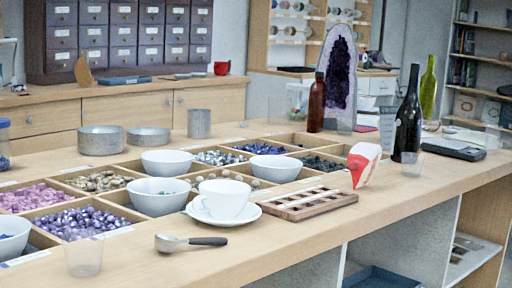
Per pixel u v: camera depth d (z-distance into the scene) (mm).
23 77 3126
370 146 1389
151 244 1026
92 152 1582
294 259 1085
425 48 5810
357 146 1402
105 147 1580
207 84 3482
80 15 2993
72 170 1450
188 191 1244
